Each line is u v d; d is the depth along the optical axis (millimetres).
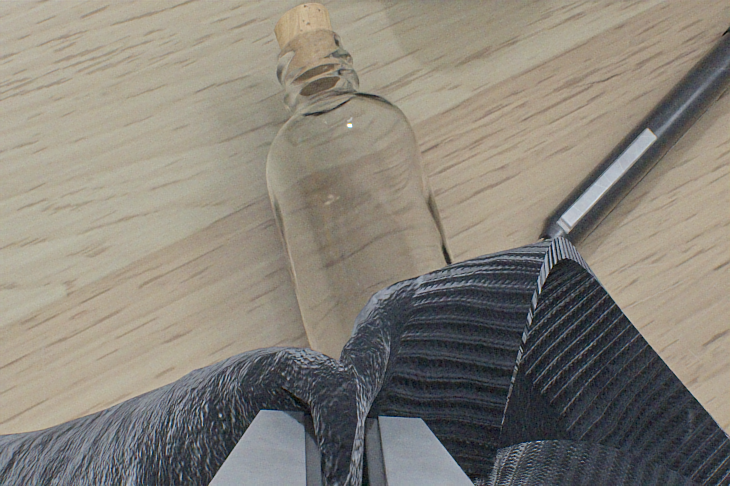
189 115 492
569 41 539
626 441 280
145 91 491
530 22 538
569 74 534
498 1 538
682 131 527
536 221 508
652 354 278
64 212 469
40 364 449
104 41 494
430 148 509
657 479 257
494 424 243
